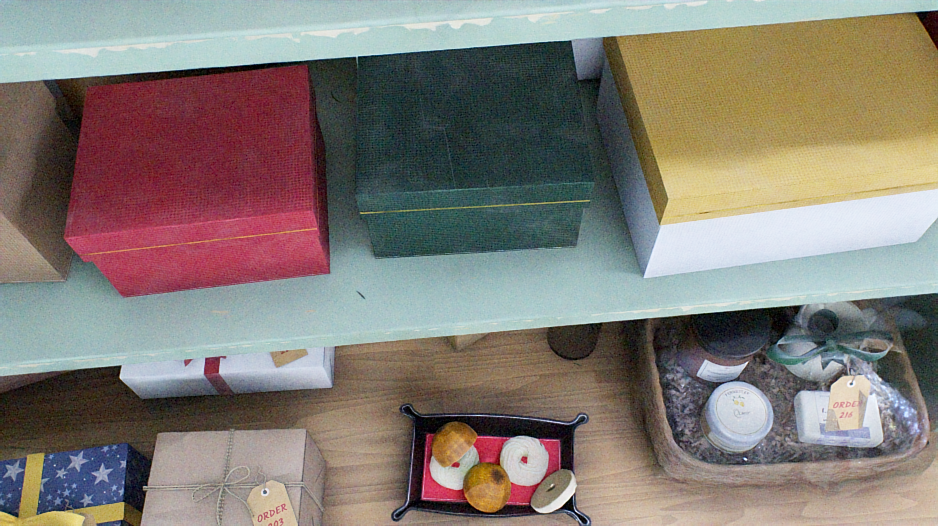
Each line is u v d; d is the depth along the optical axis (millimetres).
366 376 1011
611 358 1018
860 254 626
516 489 932
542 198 566
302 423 981
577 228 609
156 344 598
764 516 917
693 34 594
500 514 897
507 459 936
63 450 970
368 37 348
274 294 617
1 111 567
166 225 540
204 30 340
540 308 607
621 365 1013
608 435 967
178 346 596
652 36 594
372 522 920
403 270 626
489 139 573
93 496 841
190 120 586
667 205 526
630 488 935
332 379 1004
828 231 596
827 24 596
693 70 576
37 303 617
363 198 554
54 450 970
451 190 552
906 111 553
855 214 579
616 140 643
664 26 359
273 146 573
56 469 856
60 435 979
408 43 353
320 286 620
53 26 343
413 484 920
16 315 612
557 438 963
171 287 613
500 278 621
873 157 534
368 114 586
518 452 942
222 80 605
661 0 346
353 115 707
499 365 1016
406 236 605
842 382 808
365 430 976
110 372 1020
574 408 985
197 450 843
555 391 997
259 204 547
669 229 560
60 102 688
